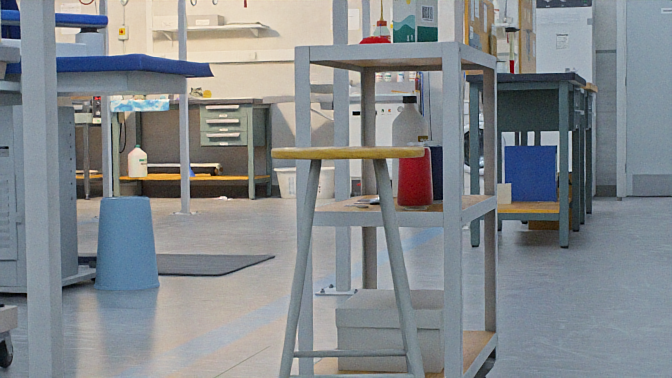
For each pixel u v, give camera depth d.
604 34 10.729
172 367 3.305
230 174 11.659
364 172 3.051
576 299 4.493
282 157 2.173
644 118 10.686
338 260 4.726
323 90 11.388
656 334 3.728
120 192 11.951
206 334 3.828
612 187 10.780
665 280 5.004
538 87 6.338
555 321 3.997
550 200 6.943
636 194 10.734
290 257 6.067
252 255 6.097
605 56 10.736
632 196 10.783
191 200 10.994
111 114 11.410
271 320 4.090
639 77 10.678
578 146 7.278
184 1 9.134
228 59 11.539
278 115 11.510
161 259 5.962
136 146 11.331
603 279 5.060
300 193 2.474
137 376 3.190
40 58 2.366
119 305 4.482
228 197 11.399
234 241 6.961
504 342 3.623
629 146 10.730
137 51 11.830
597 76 10.762
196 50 11.679
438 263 5.722
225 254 6.249
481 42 6.869
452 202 2.397
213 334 3.826
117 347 3.618
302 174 2.471
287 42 11.451
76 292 4.856
